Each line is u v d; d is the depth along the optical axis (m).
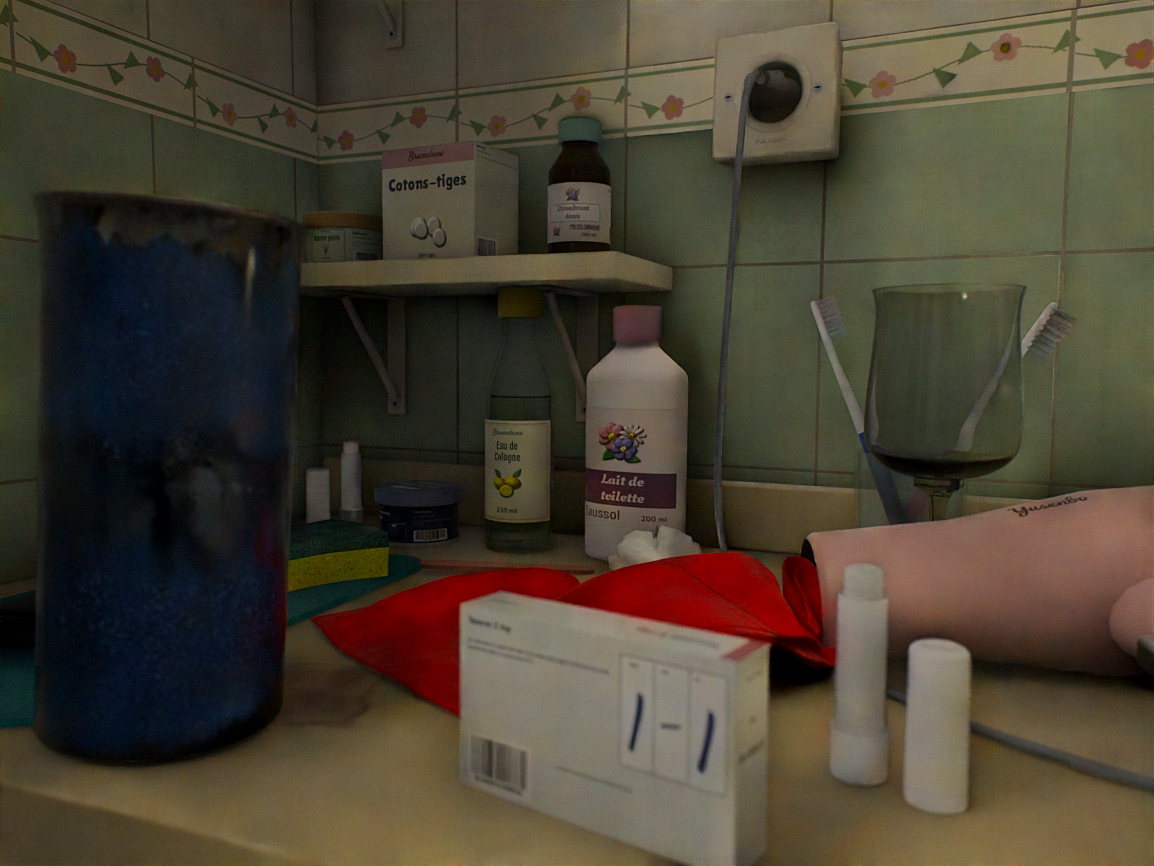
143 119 0.678
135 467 0.314
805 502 0.679
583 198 0.670
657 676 0.267
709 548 0.709
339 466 0.844
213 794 0.307
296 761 0.331
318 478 0.759
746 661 0.257
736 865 0.258
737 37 0.653
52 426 0.321
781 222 0.689
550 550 0.696
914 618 0.409
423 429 0.825
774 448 0.702
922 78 0.645
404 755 0.336
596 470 0.657
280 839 0.279
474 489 0.789
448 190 0.694
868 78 0.659
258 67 0.779
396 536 0.705
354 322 0.772
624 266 0.628
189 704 0.329
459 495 0.725
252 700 0.347
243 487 0.333
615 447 0.646
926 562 0.412
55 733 0.328
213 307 0.317
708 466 0.723
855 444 0.678
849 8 0.661
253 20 0.772
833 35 0.628
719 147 0.663
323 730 0.359
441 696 0.389
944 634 0.411
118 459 0.314
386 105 0.817
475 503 0.790
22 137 0.597
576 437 0.766
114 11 0.654
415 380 0.825
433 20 0.794
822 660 0.403
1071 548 0.402
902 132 0.652
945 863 0.269
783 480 0.701
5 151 0.588
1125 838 0.286
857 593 0.316
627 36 0.727
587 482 0.667
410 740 0.350
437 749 0.342
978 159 0.635
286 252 0.339
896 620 0.410
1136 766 0.337
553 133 0.756
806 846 0.277
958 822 0.293
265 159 0.789
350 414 0.855
